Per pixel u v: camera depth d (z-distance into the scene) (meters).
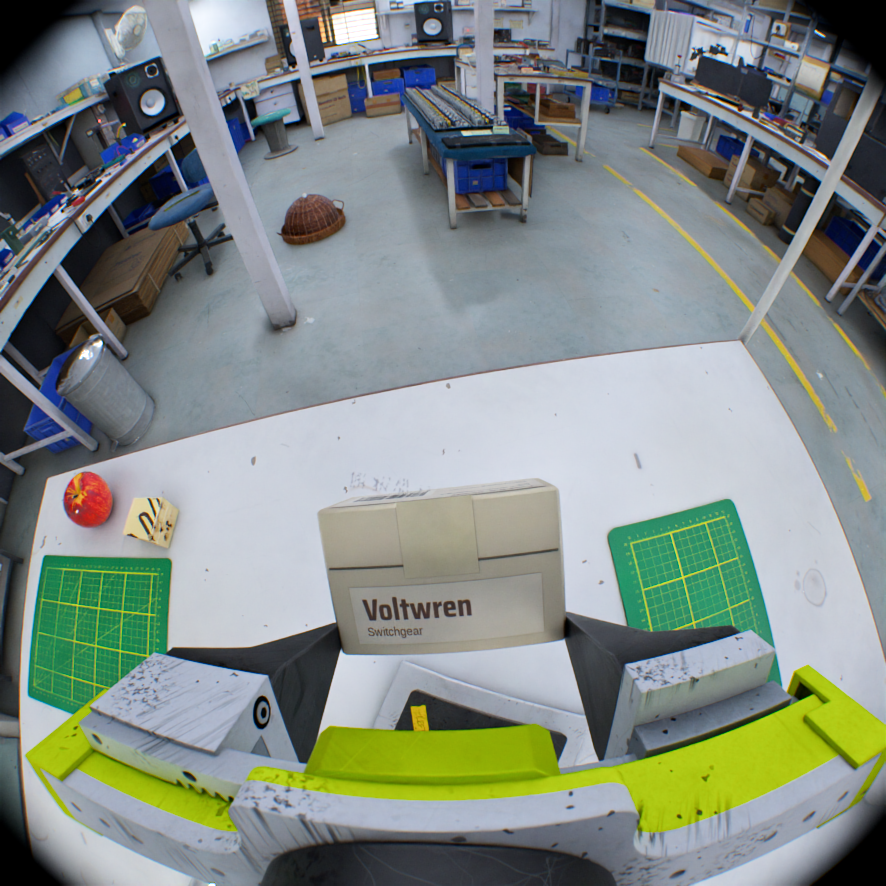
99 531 0.407
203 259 1.938
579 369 0.483
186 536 0.402
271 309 1.565
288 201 2.418
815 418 1.270
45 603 0.349
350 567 0.130
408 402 0.472
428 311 1.642
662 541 0.365
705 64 1.831
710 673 0.061
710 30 2.656
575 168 2.477
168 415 1.479
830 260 1.756
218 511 0.416
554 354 1.486
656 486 0.399
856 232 1.829
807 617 0.297
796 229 1.903
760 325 1.561
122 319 1.852
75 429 1.276
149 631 0.341
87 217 1.224
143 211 2.457
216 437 0.468
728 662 0.063
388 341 1.567
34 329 1.594
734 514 0.369
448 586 0.127
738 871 0.169
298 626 0.351
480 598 0.126
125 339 1.814
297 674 0.092
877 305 1.398
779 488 0.380
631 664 0.073
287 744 0.077
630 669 0.071
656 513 0.384
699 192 2.378
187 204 1.652
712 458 0.409
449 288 1.713
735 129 2.407
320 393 1.461
